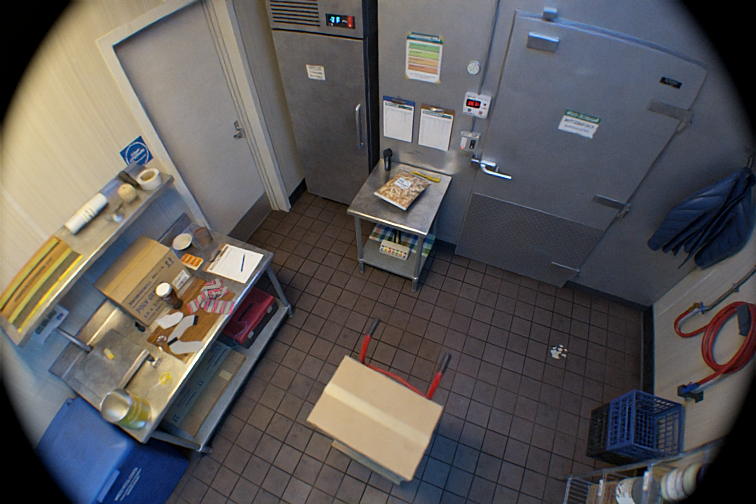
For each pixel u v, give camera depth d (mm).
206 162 2529
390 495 2079
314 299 2933
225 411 2234
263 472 2160
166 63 1935
